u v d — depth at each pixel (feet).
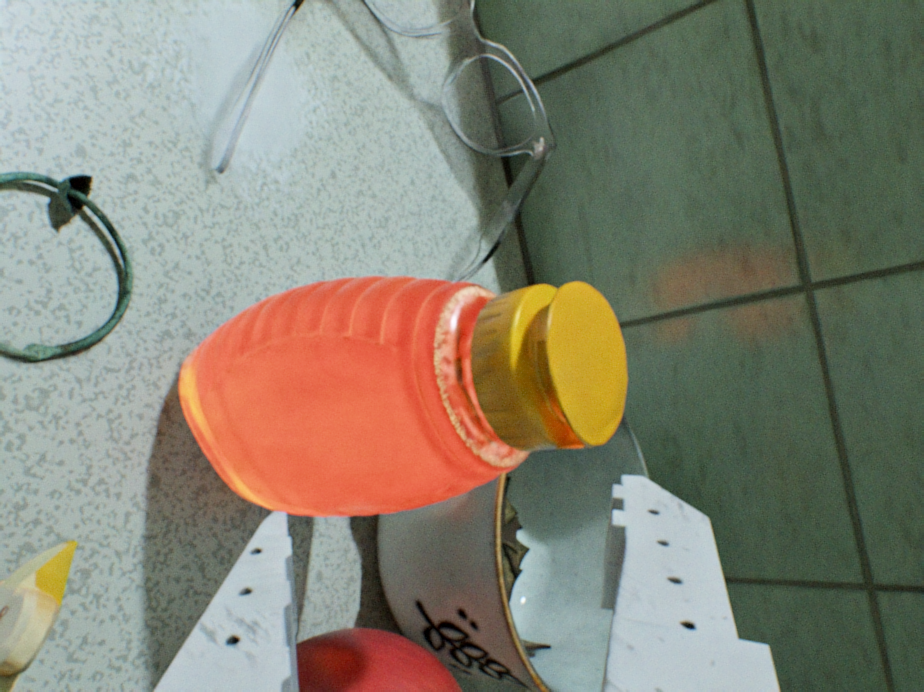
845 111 1.022
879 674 1.107
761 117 1.093
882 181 1.007
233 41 0.890
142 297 0.743
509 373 0.501
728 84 1.115
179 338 0.769
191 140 0.822
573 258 1.330
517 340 0.506
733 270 1.153
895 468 1.051
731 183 1.134
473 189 1.281
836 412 1.095
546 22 1.293
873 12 0.984
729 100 1.118
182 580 0.728
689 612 0.306
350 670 0.676
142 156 0.769
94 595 0.658
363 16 1.110
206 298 0.804
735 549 1.221
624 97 1.222
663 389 1.258
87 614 0.651
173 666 0.276
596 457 1.121
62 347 0.661
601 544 1.130
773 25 1.063
